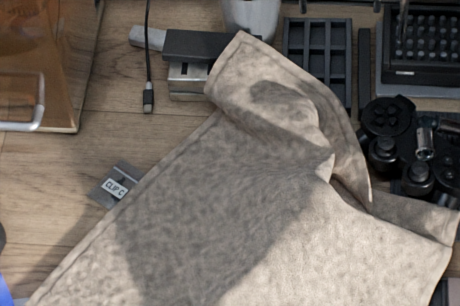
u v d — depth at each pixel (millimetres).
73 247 1220
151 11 1404
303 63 1322
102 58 1366
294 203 1134
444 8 1327
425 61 1284
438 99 1308
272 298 1137
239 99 1258
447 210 1181
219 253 1187
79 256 1208
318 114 1271
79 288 1186
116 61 1362
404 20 1231
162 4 1410
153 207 1239
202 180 1250
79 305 1175
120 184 1256
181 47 1296
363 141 1241
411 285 1145
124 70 1354
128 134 1301
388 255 1137
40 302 1179
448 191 1190
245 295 1137
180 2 1410
